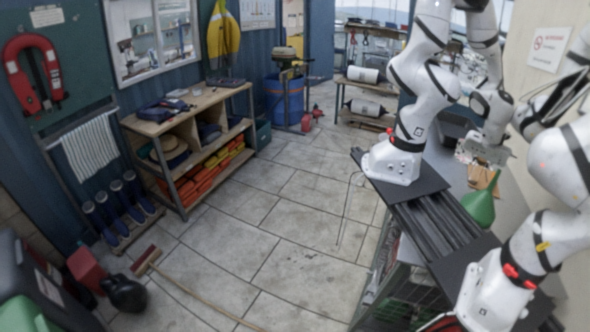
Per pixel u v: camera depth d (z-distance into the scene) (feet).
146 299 3.761
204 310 3.846
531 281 0.802
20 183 2.816
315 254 5.140
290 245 5.378
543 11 1.884
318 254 5.137
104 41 4.022
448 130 3.808
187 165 5.509
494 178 1.765
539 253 0.764
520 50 2.661
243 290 4.332
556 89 0.972
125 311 3.140
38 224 3.244
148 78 5.735
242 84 6.853
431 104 1.832
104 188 5.117
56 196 3.736
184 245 5.238
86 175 3.962
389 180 2.370
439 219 1.894
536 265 0.783
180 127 5.866
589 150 0.528
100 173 4.893
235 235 5.611
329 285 4.431
